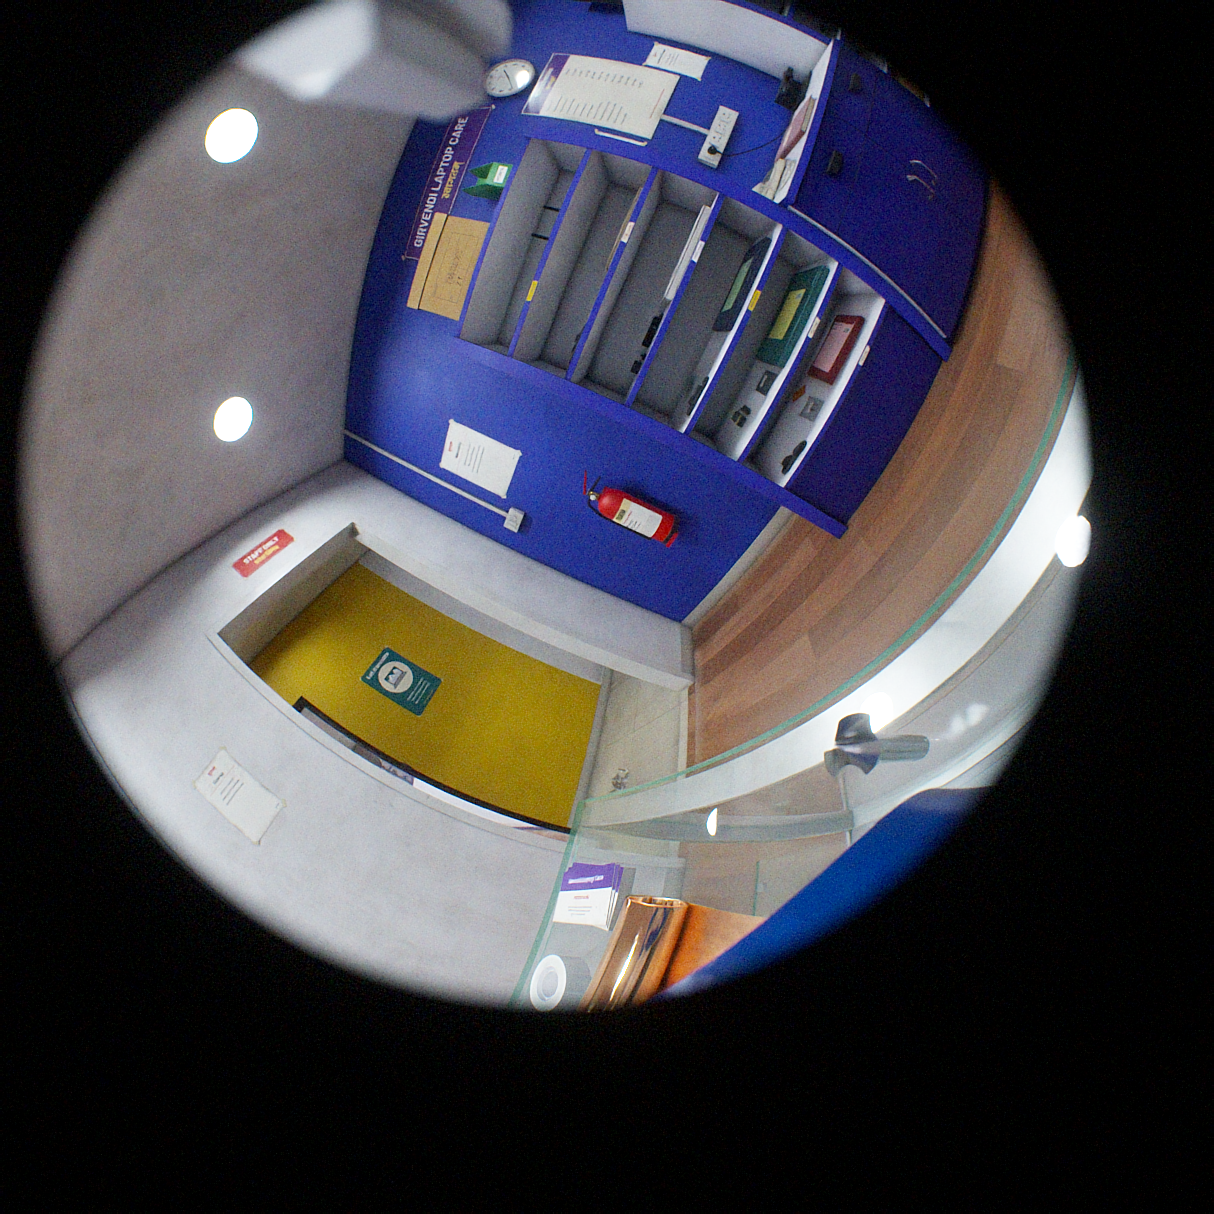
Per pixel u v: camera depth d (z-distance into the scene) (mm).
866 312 756
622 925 62
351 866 434
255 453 1290
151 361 583
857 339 796
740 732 993
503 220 931
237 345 949
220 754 501
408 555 1631
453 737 1829
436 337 1523
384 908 345
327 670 1839
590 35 623
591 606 1800
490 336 1353
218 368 904
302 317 1222
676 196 920
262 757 591
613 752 1827
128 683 410
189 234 488
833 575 982
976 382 481
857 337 797
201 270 619
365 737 1579
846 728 51
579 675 2616
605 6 484
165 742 381
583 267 1218
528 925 415
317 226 996
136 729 320
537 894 530
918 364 696
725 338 971
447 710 1986
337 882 361
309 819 506
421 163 1117
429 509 1993
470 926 374
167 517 838
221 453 1075
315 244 1049
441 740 1779
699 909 62
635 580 1840
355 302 1503
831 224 588
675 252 1097
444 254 1009
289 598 1913
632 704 2034
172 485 839
